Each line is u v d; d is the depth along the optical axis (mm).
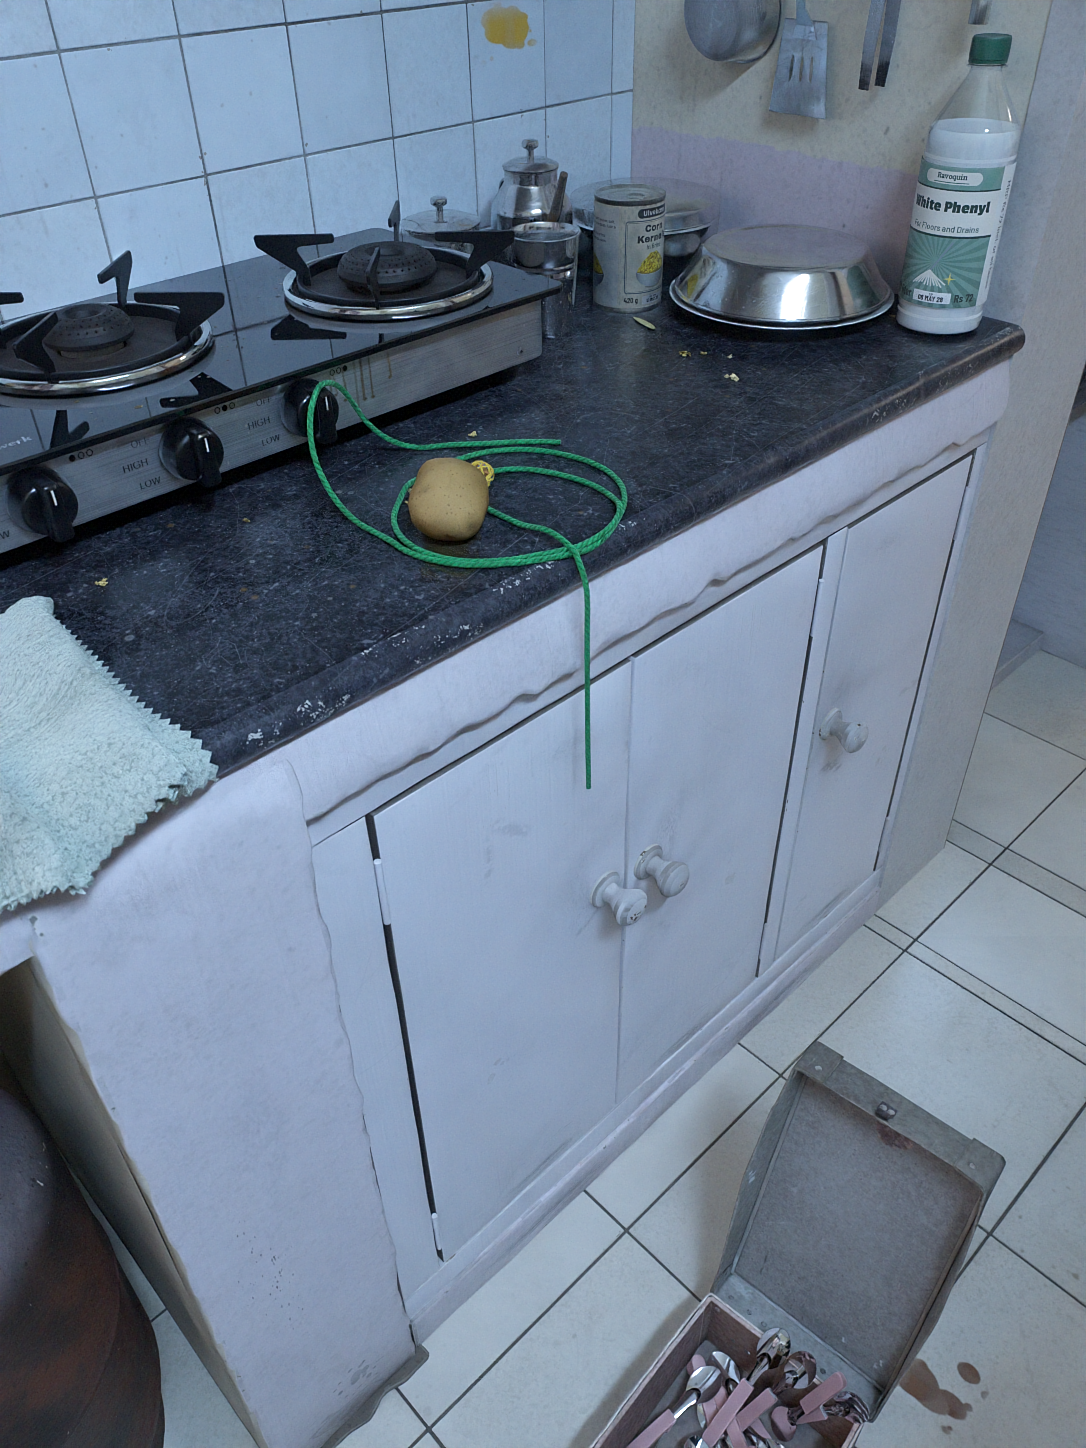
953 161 1002
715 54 1179
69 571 770
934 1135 990
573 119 1287
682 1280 1255
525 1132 1166
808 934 1518
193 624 715
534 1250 1285
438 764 787
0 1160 852
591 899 1032
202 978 695
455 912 887
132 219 992
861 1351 1119
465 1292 1225
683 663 963
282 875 704
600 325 1143
